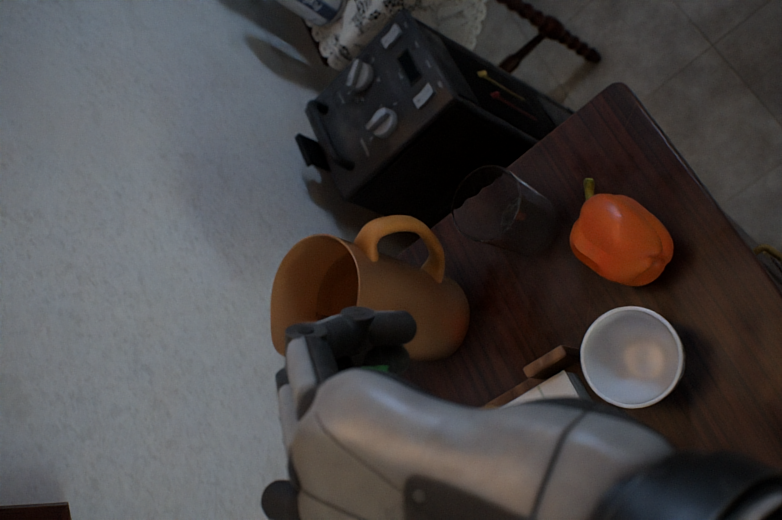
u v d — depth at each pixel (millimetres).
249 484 653
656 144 660
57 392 565
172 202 820
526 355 706
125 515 544
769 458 556
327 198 1115
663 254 594
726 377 588
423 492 180
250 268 853
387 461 186
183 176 866
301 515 218
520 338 713
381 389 197
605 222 600
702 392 598
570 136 718
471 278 762
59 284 631
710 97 1478
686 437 599
